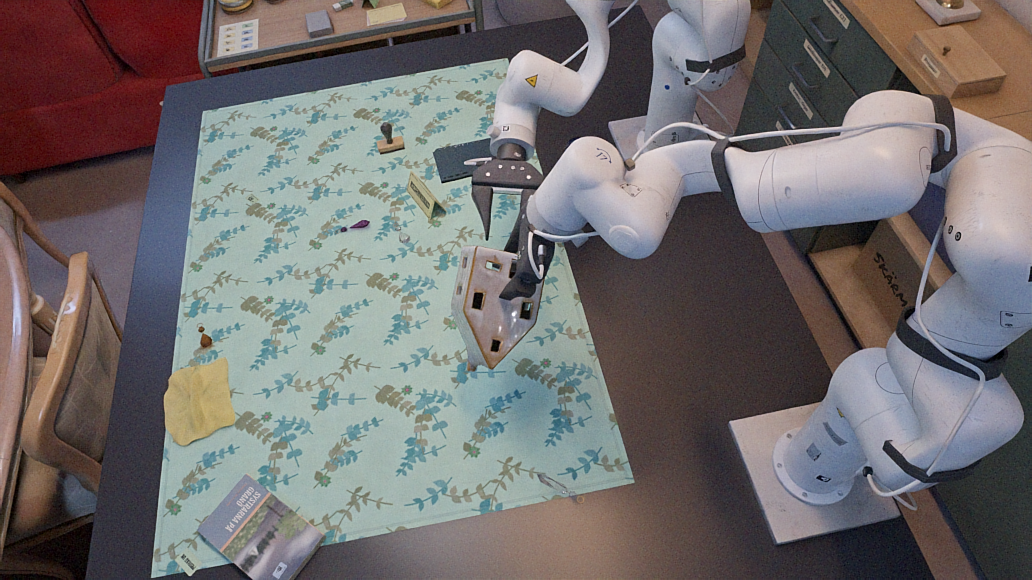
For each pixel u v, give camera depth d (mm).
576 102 1096
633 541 1015
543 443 1113
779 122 2212
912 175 577
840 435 869
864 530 1000
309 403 1181
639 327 1227
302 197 1466
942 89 1488
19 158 2656
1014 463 1482
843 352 2120
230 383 1214
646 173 781
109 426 1180
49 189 2782
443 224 1396
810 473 972
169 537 1060
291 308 1300
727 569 983
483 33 1762
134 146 2738
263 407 1182
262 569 1008
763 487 1033
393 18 1891
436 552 1024
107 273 2499
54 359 1182
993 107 1452
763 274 1276
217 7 1994
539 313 1257
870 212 607
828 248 2221
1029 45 1565
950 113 625
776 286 1258
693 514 1032
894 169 578
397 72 1692
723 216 1362
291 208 1449
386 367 1213
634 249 760
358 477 1099
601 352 1203
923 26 1627
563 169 766
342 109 1624
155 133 2706
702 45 1128
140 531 1069
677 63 1217
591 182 748
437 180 1468
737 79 2891
